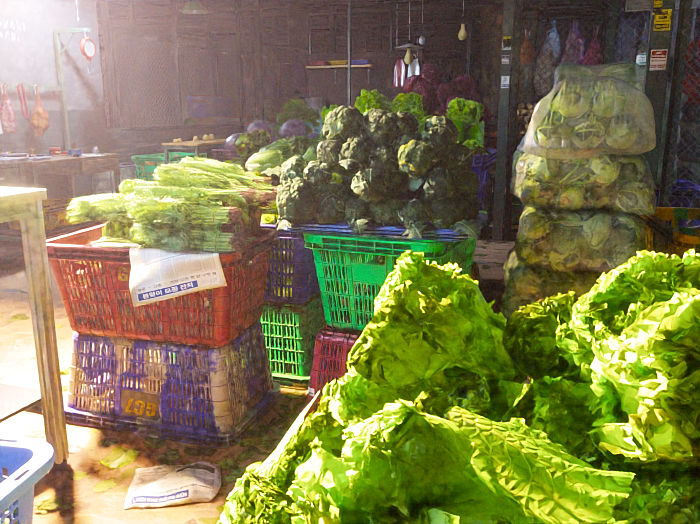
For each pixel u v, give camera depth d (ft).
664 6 10.482
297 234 8.033
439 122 6.657
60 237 7.398
